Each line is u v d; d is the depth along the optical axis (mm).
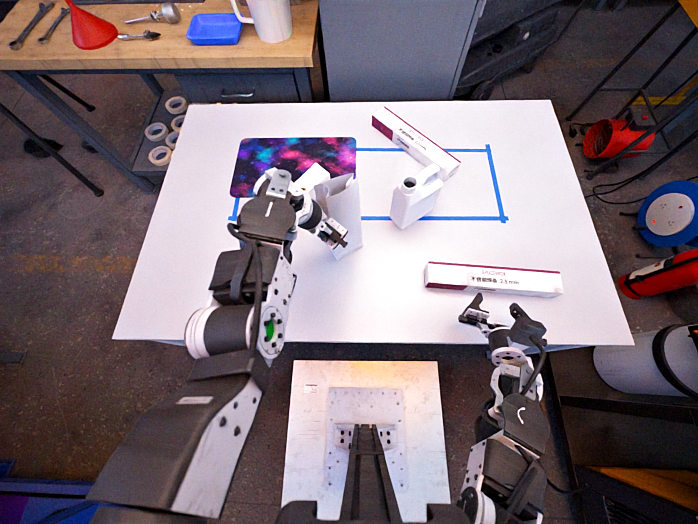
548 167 812
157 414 208
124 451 189
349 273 706
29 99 2030
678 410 682
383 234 745
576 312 655
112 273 1500
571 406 1031
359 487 361
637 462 1038
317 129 891
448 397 1234
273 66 950
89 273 1503
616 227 1521
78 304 1440
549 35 1760
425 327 651
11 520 965
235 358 250
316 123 901
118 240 1574
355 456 465
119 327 671
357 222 625
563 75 1974
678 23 2155
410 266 709
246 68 992
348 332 652
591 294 670
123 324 673
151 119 1678
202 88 1066
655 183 1620
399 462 745
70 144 1855
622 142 1478
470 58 1683
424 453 759
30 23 1013
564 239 725
